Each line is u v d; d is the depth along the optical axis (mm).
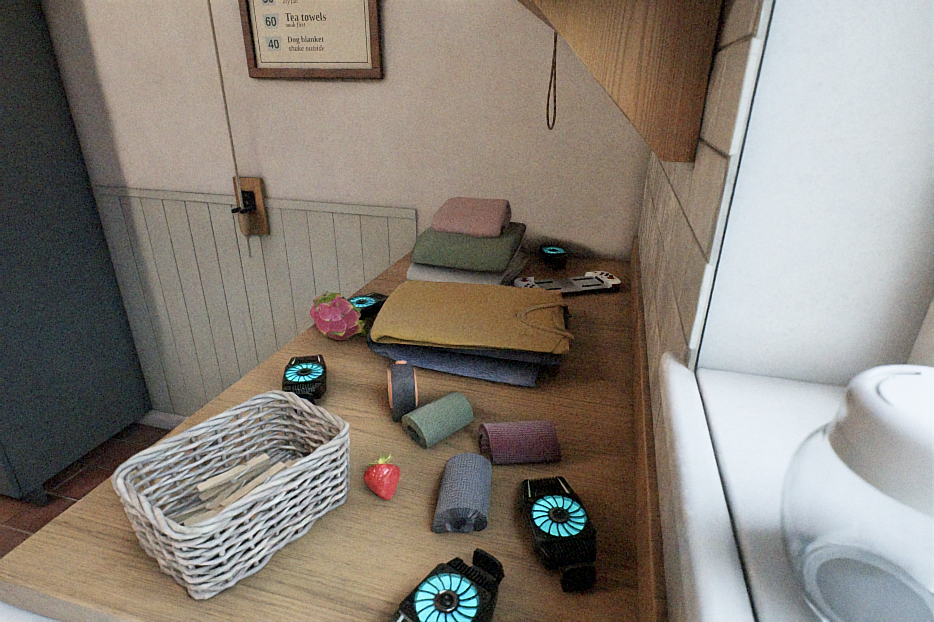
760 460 334
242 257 1763
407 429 690
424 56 1362
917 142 349
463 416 694
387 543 531
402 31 1353
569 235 1441
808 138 365
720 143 406
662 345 598
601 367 872
